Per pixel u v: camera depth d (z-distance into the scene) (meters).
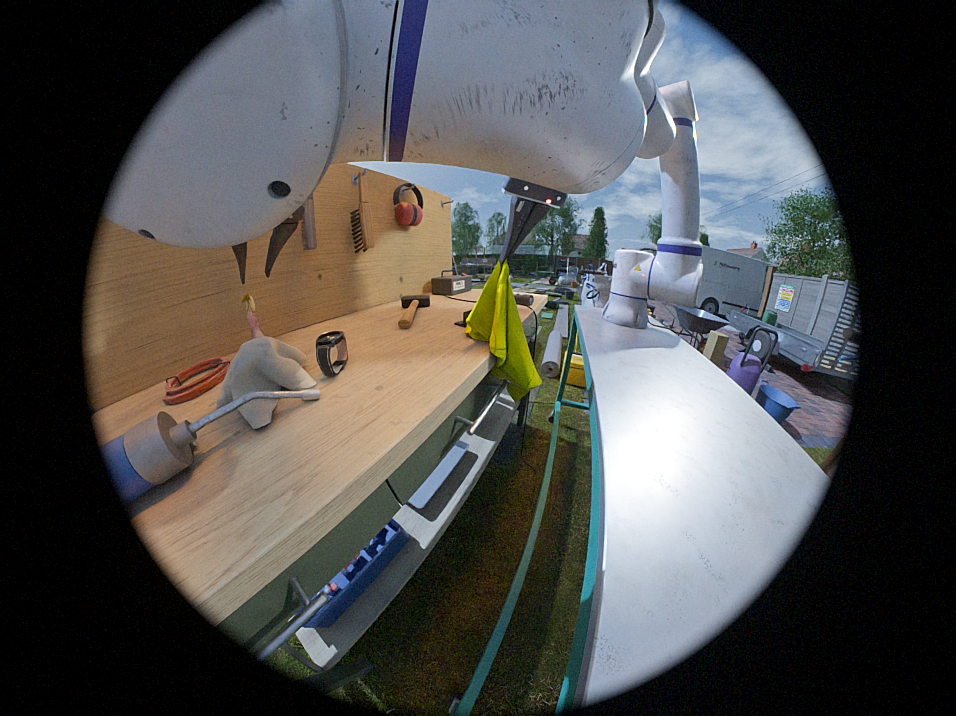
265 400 0.182
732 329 2.873
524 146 0.068
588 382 0.367
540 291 6.579
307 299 0.503
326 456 0.137
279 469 0.110
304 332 0.462
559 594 0.328
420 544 0.432
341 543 0.129
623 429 0.207
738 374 0.775
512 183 0.215
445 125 0.054
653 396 0.256
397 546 0.389
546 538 0.550
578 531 0.550
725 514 0.061
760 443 0.096
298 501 0.091
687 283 0.399
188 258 0.183
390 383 0.258
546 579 0.391
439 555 0.506
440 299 0.841
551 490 0.764
